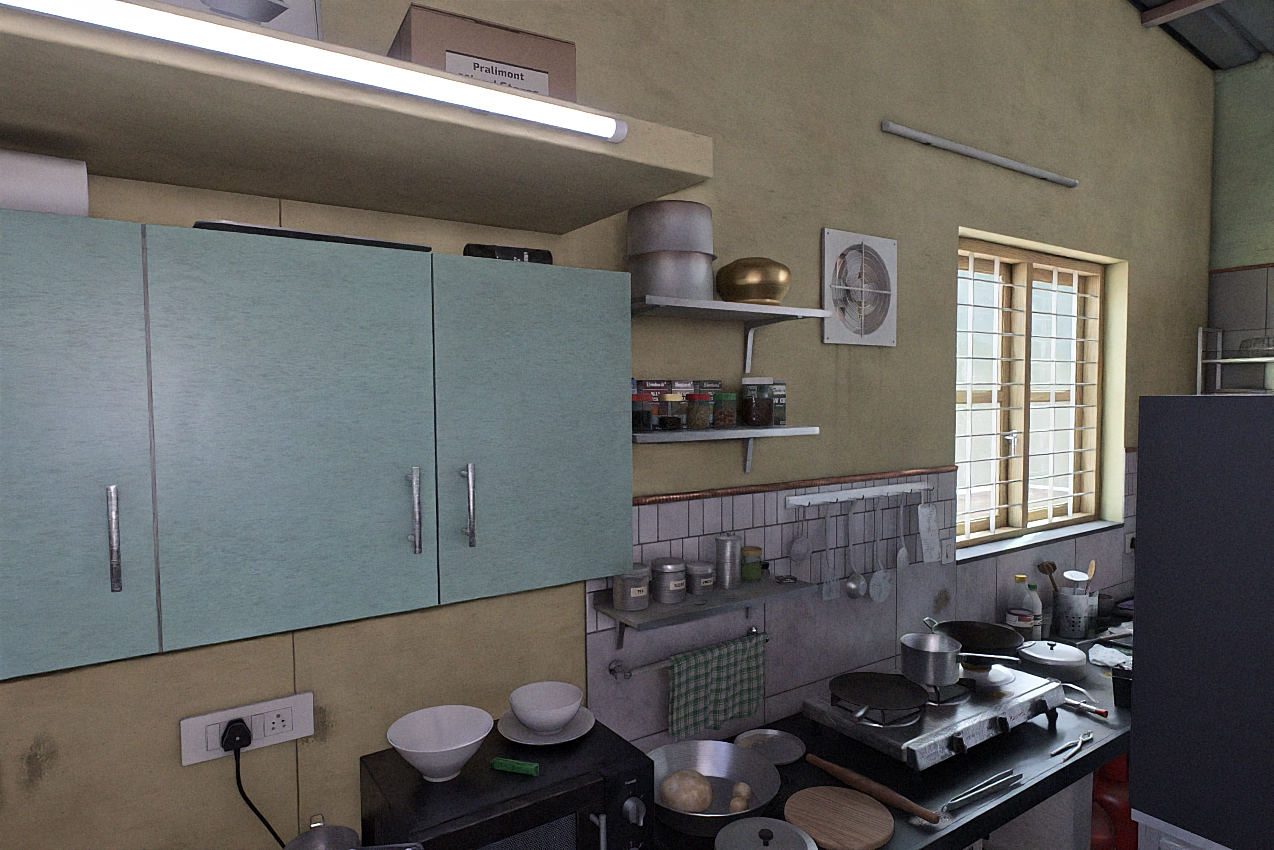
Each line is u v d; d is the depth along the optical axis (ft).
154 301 3.341
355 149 3.648
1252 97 12.021
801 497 7.172
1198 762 4.882
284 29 3.869
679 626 6.406
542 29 5.503
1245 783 4.677
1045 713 6.799
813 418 7.282
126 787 4.229
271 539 3.647
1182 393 12.143
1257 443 4.568
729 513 6.683
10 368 3.071
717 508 6.599
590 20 5.726
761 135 6.761
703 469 6.524
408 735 4.523
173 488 3.409
